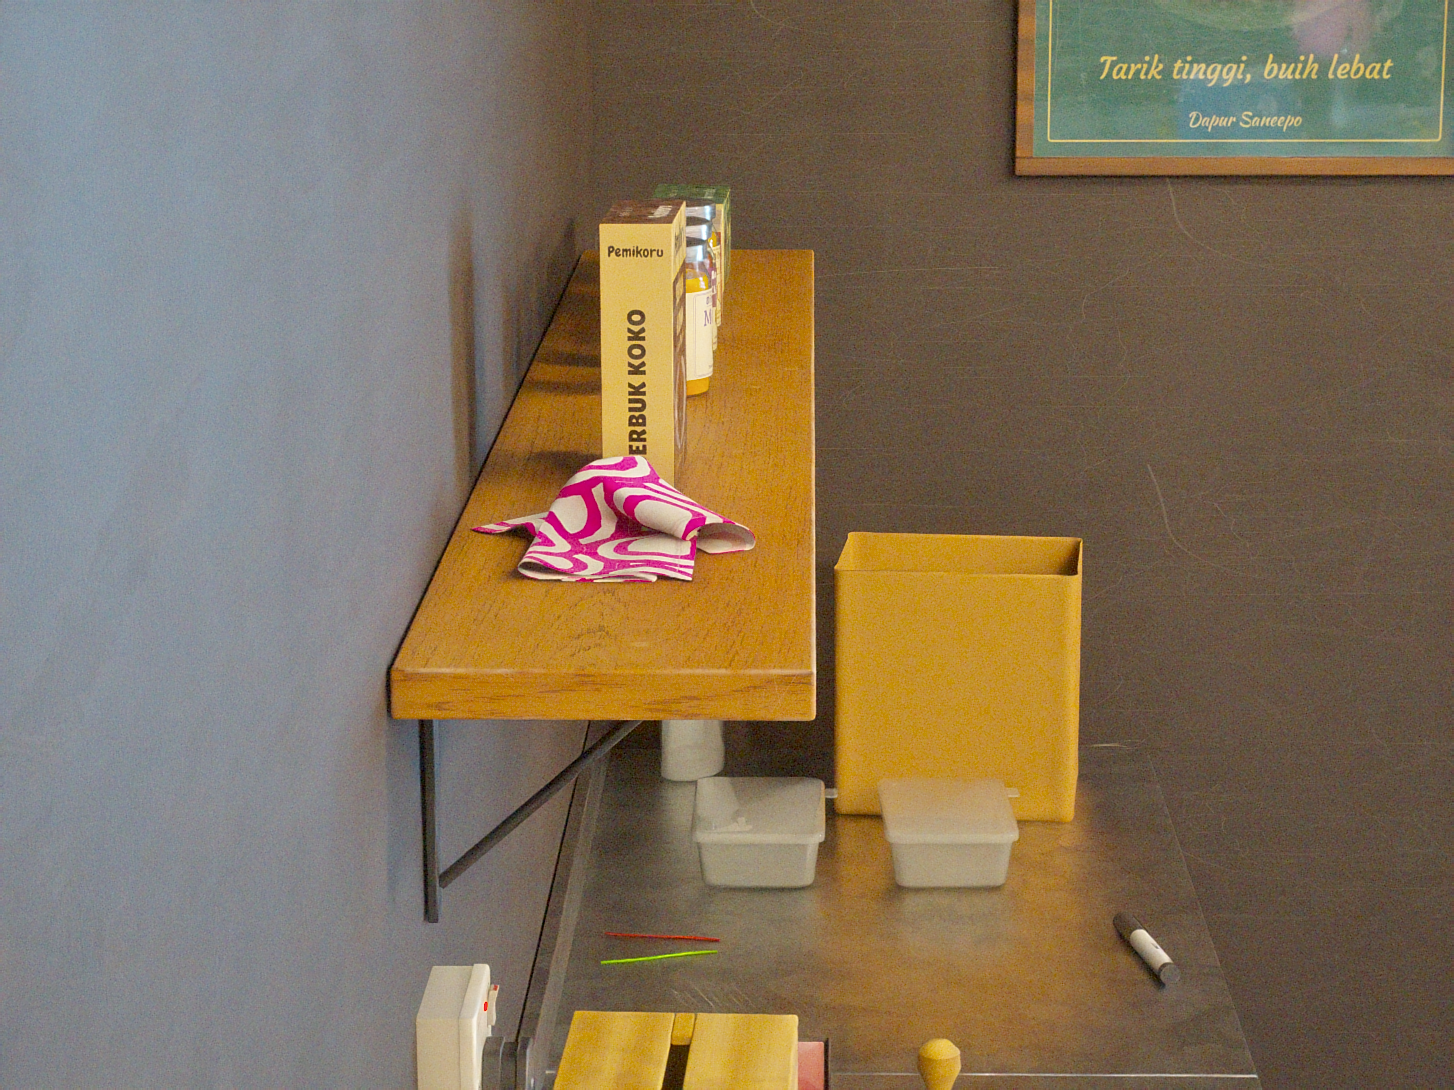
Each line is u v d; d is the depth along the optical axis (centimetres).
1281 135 332.2
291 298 140.0
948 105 332.7
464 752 210.4
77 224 99.1
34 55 93.6
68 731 98.0
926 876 300.5
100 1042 102.5
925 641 313.1
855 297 337.4
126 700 106.3
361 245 161.8
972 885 298.0
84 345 100.1
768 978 275.5
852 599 313.0
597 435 229.6
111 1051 104.1
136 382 107.8
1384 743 347.1
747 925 288.0
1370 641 344.6
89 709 100.9
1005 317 337.5
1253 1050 355.4
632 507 195.9
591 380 249.9
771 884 298.5
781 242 336.3
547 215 276.1
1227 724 347.0
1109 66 331.0
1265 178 333.6
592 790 310.0
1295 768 347.9
